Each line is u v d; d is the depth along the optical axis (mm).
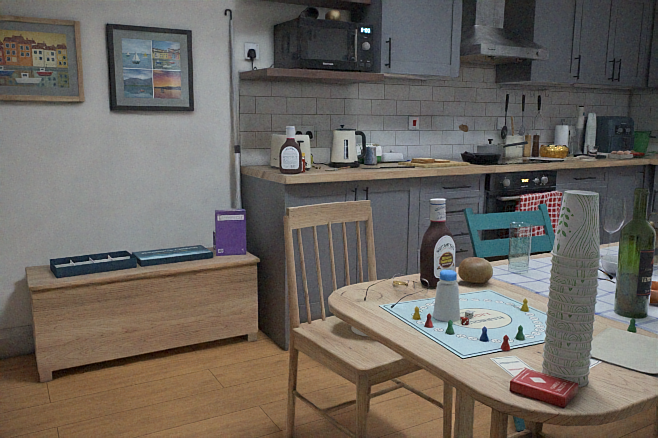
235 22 3194
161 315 2820
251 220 3251
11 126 2736
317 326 2061
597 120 4615
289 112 3427
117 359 2855
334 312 1403
